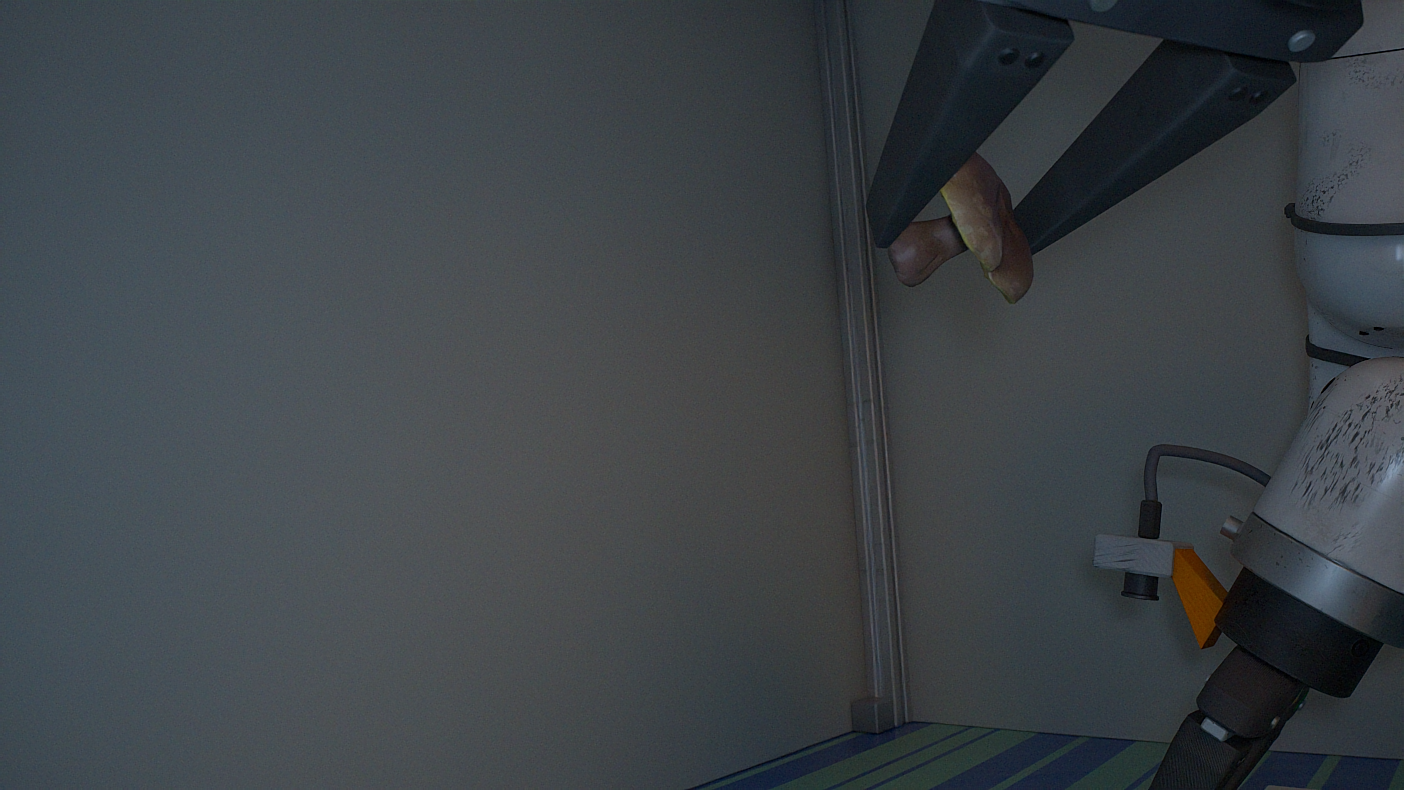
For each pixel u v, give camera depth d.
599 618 0.655
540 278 0.656
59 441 0.426
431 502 0.569
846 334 0.923
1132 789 0.622
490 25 0.651
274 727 0.482
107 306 0.449
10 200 0.422
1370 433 0.355
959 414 0.871
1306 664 0.369
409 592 0.551
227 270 0.495
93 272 0.446
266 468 0.498
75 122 0.447
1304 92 0.397
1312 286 0.390
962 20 0.203
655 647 0.691
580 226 0.690
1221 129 0.237
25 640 0.405
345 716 0.511
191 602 0.460
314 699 0.500
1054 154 0.825
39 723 0.404
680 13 0.809
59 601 0.417
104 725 0.424
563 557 0.639
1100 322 0.790
